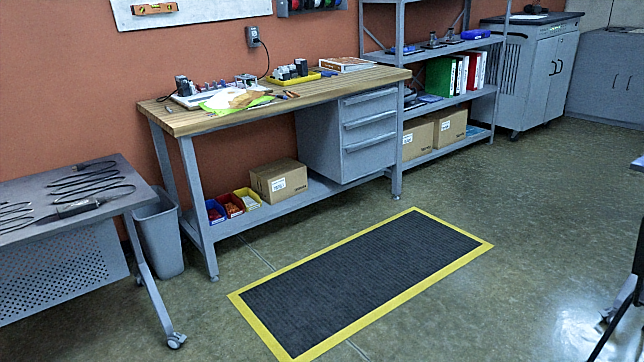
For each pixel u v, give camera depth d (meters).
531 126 3.774
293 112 2.980
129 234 1.893
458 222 2.716
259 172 2.681
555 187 3.053
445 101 3.316
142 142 2.443
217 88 2.387
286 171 2.671
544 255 2.367
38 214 1.551
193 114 2.054
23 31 1.975
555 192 2.989
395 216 2.814
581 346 1.810
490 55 3.751
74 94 2.171
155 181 2.562
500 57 3.537
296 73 2.622
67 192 1.694
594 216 2.689
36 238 1.431
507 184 3.136
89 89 2.202
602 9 4.300
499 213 2.784
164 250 2.289
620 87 3.904
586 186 3.040
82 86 2.180
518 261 2.333
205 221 2.164
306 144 2.853
